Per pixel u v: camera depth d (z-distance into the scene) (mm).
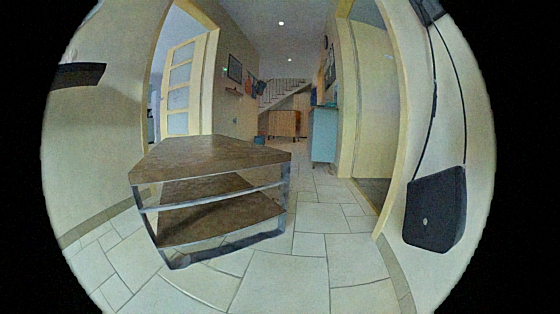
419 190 244
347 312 207
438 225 127
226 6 1333
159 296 214
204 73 1648
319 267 453
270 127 4702
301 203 1002
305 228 727
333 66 1639
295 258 519
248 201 724
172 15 1169
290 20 1776
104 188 467
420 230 198
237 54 2195
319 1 1147
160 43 1874
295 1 1244
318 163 2089
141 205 321
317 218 813
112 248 286
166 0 492
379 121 1269
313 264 475
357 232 633
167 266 347
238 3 1299
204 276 385
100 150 447
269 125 4707
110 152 533
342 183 1338
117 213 540
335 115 1603
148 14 434
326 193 1144
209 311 234
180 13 1200
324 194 1128
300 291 347
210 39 1519
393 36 318
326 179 1458
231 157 488
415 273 158
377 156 1351
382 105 1221
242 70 2521
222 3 1241
